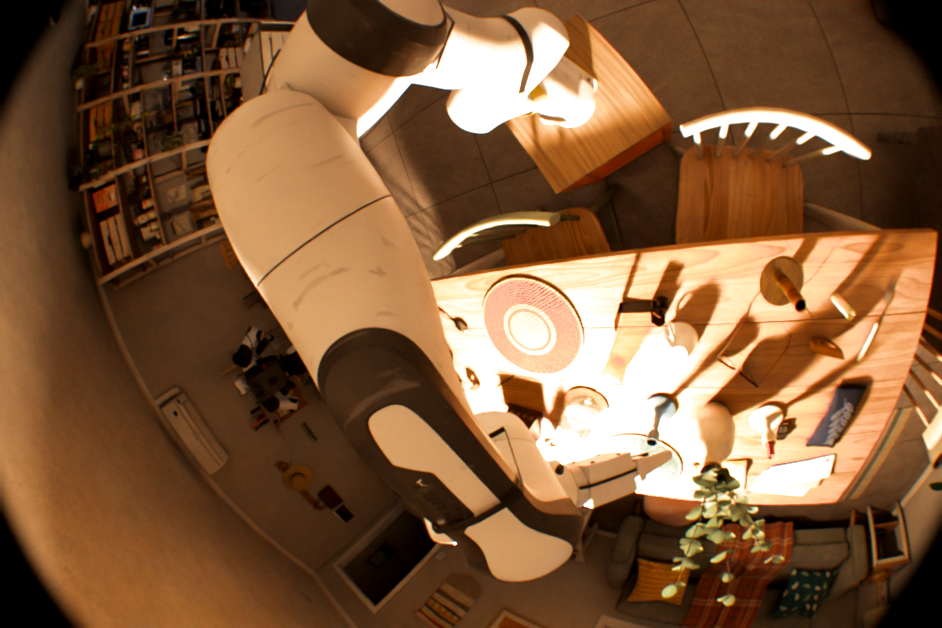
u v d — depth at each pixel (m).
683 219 0.696
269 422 2.514
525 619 1.652
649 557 1.451
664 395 0.652
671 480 0.728
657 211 1.087
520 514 0.152
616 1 0.703
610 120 0.585
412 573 2.398
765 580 0.819
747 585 0.893
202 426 1.872
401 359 0.128
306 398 2.882
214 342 2.160
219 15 1.470
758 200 0.530
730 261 0.443
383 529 3.194
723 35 0.543
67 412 0.418
